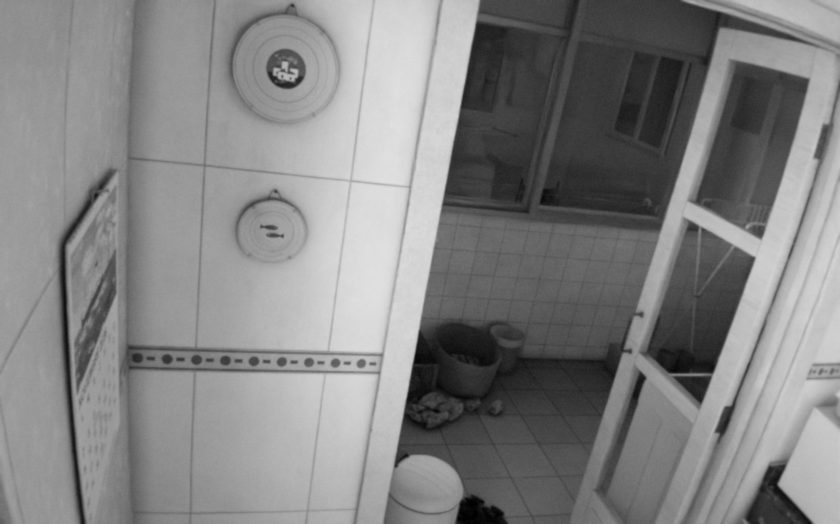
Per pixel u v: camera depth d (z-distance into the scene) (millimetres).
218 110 1078
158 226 1128
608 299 4204
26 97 495
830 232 1537
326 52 1069
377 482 1446
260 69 1062
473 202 3754
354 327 1296
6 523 496
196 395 1272
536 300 4076
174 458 1315
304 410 1344
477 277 3911
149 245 1137
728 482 1815
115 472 1098
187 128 1077
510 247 3885
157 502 1347
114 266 950
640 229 4031
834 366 1691
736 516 1813
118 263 1037
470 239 3801
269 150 1123
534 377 4009
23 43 462
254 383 1292
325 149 1145
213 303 1207
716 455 1874
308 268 1224
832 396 1741
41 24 502
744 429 1766
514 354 3936
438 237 3746
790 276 1659
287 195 1161
